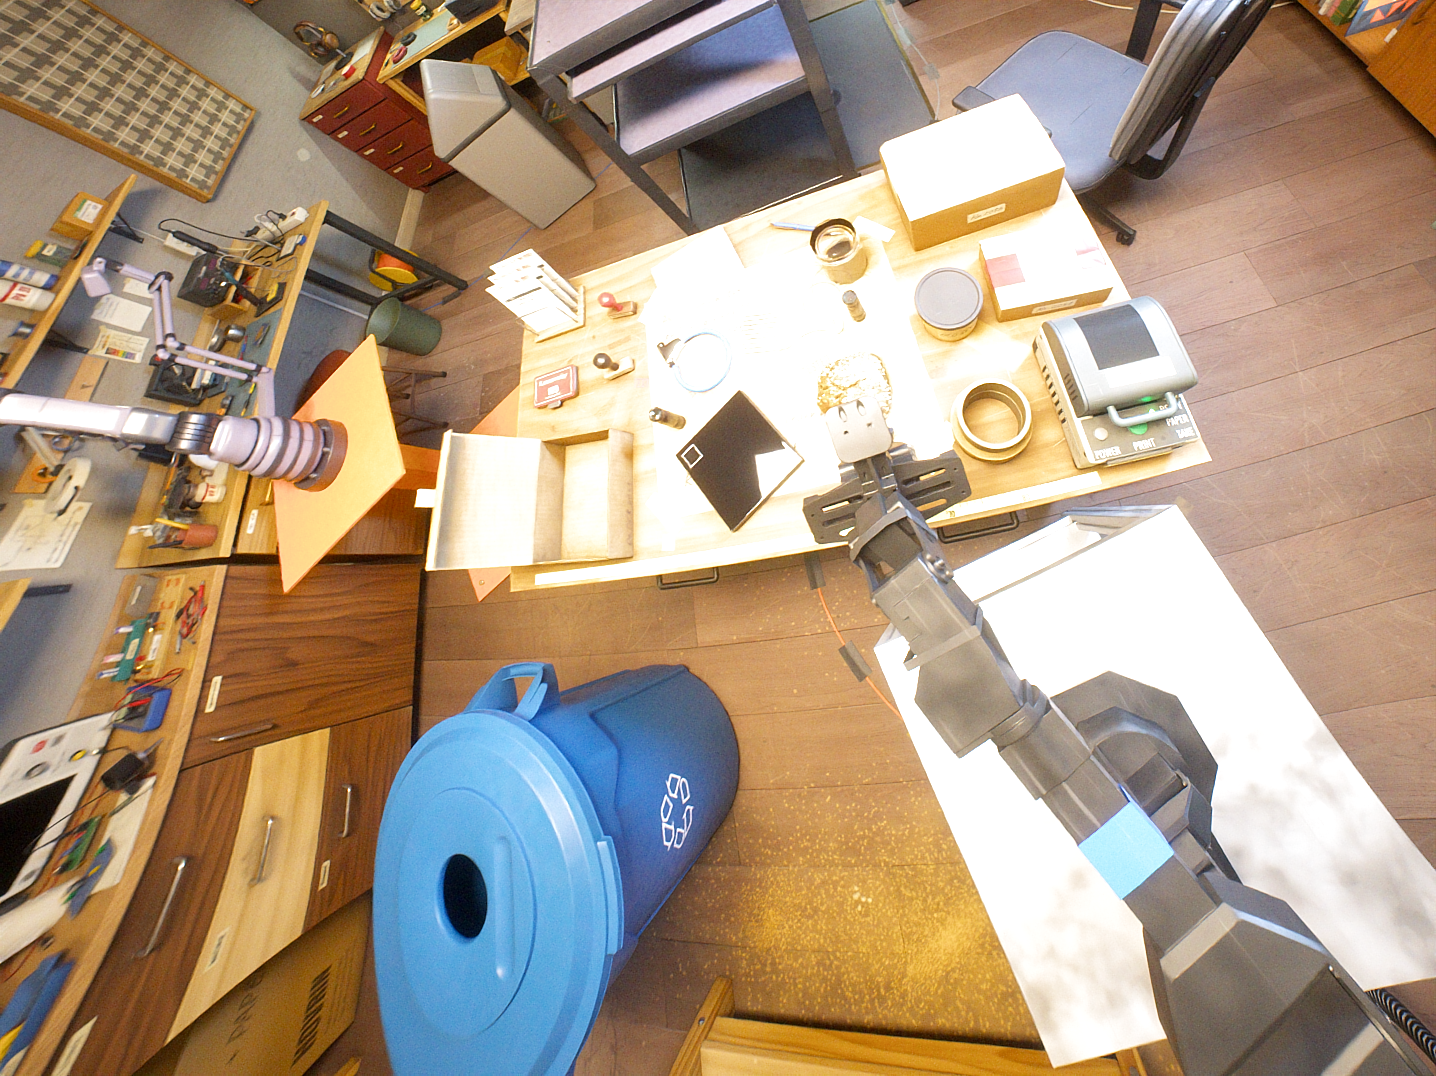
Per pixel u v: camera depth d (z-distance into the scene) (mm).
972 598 1155
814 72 1343
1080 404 539
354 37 2483
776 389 809
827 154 1831
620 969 709
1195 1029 201
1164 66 761
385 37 2470
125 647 1144
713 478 762
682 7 1108
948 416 705
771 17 1532
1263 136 1504
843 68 2264
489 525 727
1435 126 1196
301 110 2399
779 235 936
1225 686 532
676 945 1102
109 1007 843
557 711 959
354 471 1243
